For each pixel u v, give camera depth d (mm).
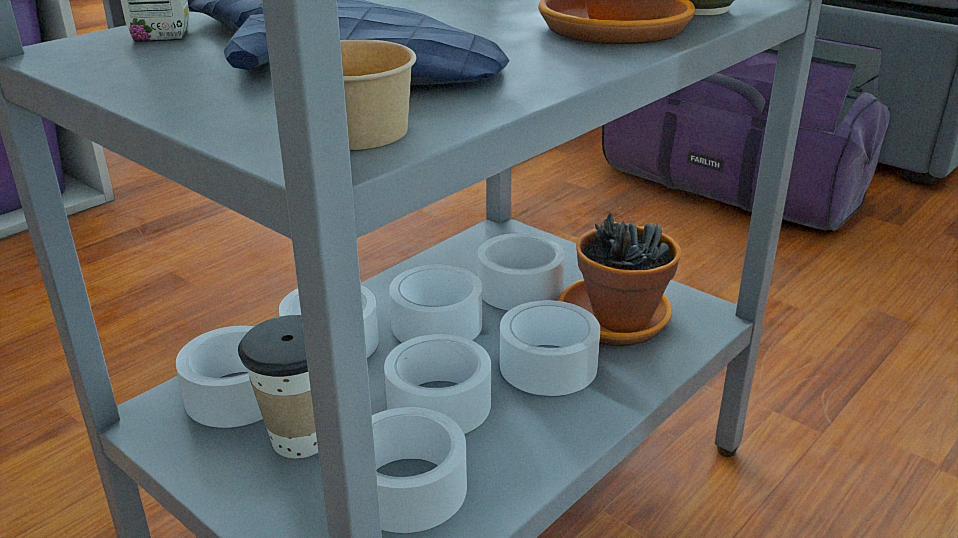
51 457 1086
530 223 1638
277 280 1460
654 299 925
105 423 825
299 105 409
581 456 789
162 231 1616
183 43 687
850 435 1115
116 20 2046
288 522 722
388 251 1546
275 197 458
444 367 878
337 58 412
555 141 572
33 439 1116
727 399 1043
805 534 972
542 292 993
